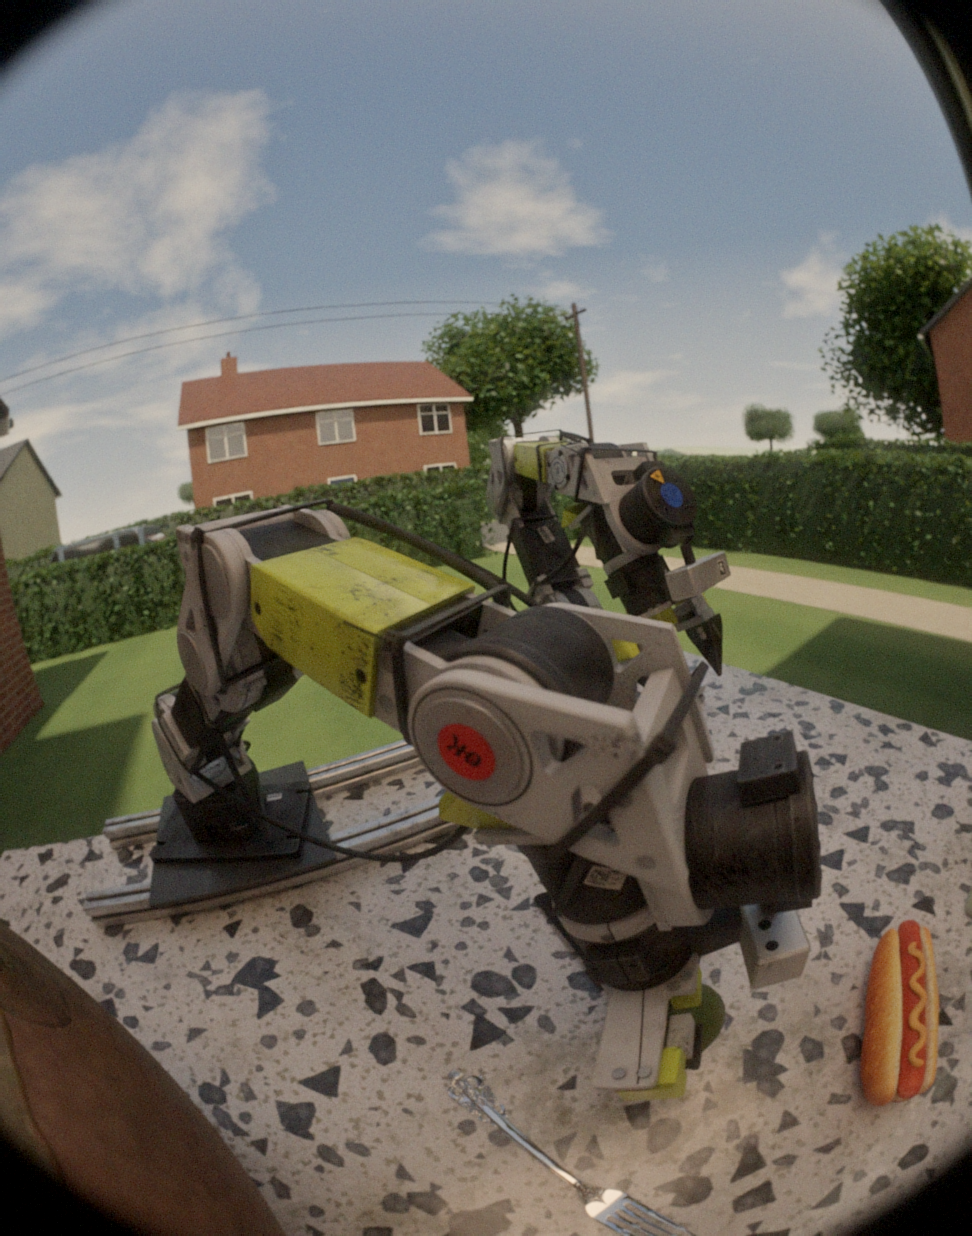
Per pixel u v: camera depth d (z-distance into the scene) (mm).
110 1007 178
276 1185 76
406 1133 139
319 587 173
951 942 156
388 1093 170
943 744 384
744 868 116
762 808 121
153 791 1706
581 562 5959
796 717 551
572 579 570
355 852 312
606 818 140
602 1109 150
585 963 148
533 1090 173
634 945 147
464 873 391
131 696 2883
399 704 155
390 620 162
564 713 116
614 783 114
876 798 355
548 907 330
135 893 300
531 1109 158
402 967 285
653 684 165
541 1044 209
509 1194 92
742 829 121
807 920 254
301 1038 208
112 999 187
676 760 159
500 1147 130
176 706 301
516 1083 179
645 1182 87
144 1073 61
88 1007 71
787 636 2737
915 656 2045
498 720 126
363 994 256
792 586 3817
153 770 1887
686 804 141
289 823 410
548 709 118
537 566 572
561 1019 228
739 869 117
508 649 140
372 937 316
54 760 1872
